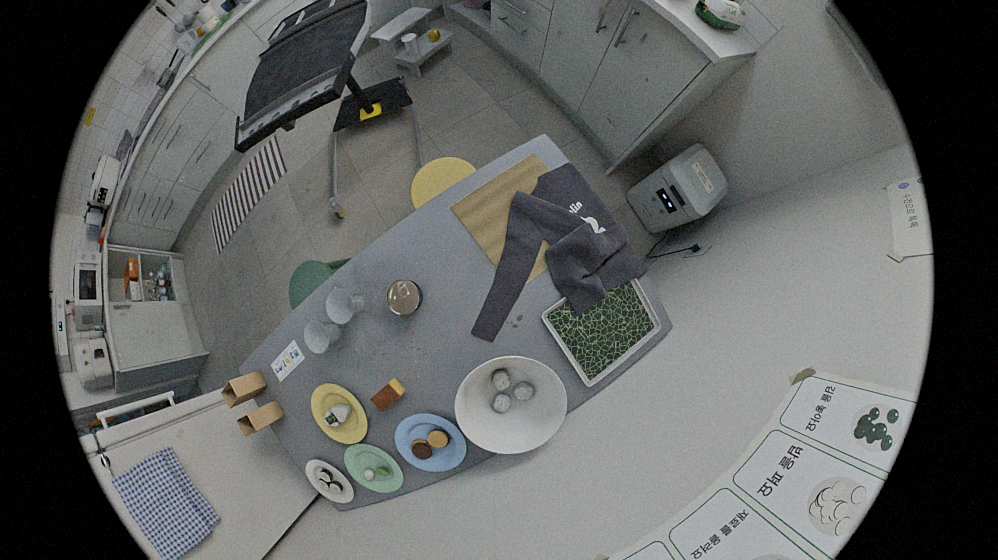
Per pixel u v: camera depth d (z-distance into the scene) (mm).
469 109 1173
